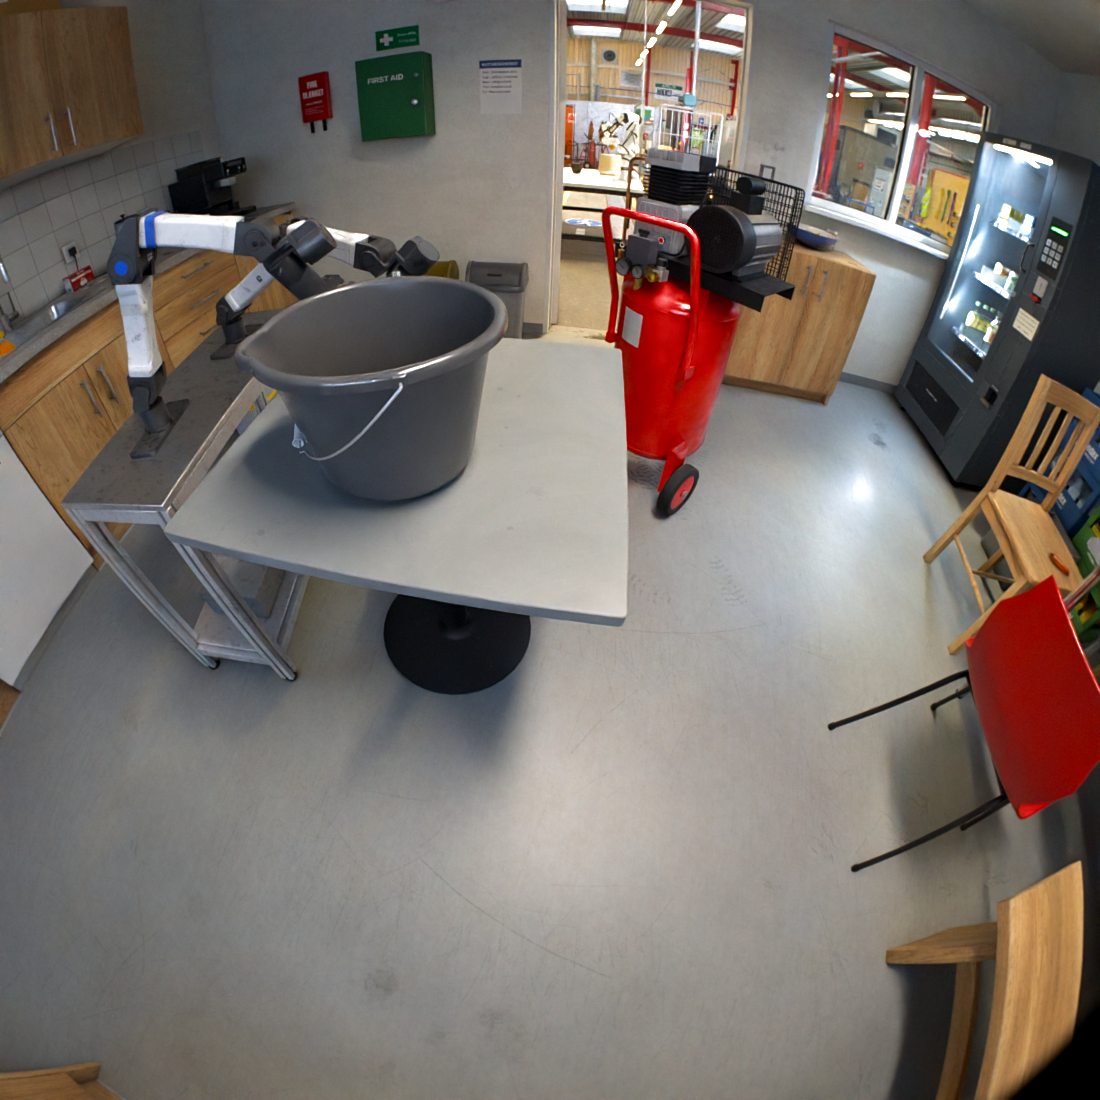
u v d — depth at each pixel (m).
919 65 1.010
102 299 1.206
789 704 1.089
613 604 0.537
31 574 1.078
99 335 1.265
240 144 2.077
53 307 1.314
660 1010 0.559
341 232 0.847
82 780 0.882
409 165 2.123
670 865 0.825
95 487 0.726
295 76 1.769
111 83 1.005
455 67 1.701
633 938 0.704
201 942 0.638
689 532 1.576
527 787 0.998
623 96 16.127
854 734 0.984
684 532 1.577
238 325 1.094
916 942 0.478
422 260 0.818
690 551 1.514
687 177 1.073
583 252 4.161
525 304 2.615
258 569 1.179
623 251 1.267
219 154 2.103
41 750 0.913
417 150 2.056
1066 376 1.050
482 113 1.865
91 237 1.477
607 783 0.993
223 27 1.507
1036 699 0.392
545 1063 0.486
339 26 1.553
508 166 2.056
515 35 1.539
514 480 0.697
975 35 0.675
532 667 1.239
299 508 0.663
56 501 1.187
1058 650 0.363
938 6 0.682
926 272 1.765
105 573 1.452
